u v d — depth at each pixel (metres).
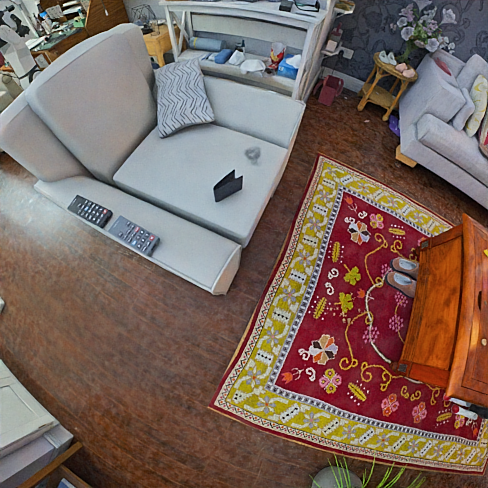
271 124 0.811
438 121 0.979
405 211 1.264
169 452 0.796
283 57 1.113
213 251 0.594
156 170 0.767
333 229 1.209
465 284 0.643
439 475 0.651
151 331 1.017
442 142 0.983
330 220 1.229
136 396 0.896
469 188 1.106
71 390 0.879
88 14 0.922
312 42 0.932
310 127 1.522
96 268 1.127
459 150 0.948
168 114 0.769
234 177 0.700
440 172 1.175
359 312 1.041
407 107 1.286
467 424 0.744
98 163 0.724
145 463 0.764
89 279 1.103
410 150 1.192
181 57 1.224
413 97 1.207
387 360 0.943
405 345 0.873
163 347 0.991
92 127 0.620
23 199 1.306
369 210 1.259
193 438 0.830
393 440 0.776
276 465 0.775
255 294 1.090
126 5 1.104
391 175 1.380
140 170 0.767
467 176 1.052
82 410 0.845
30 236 1.195
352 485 0.577
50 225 1.224
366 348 0.973
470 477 0.600
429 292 0.882
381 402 0.863
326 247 1.170
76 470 0.706
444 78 0.902
